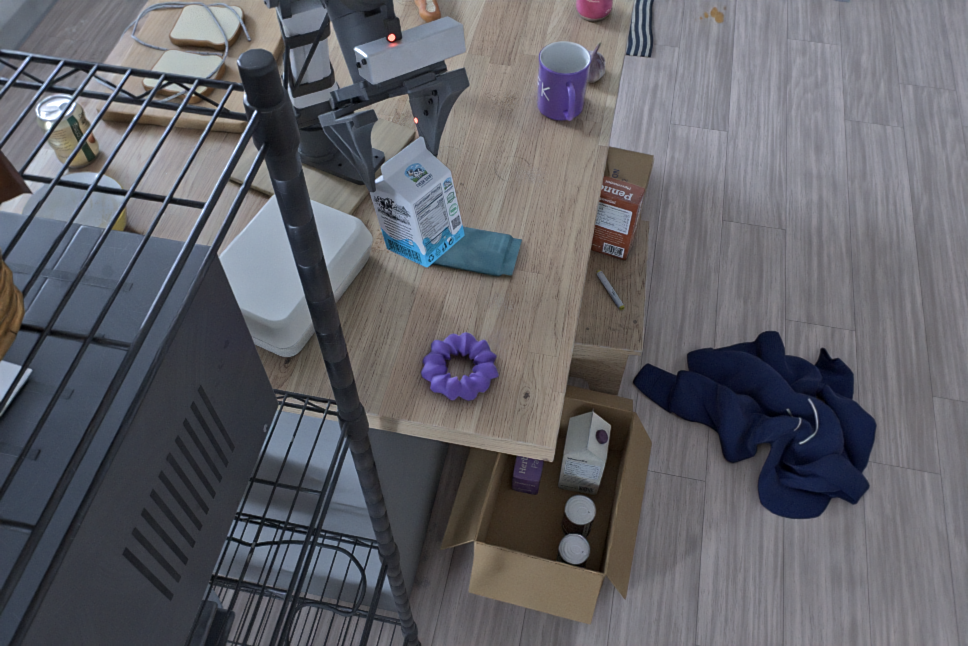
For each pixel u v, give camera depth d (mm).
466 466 1903
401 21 1515
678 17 2996
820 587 1847
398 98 1398
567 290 1172
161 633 717
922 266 2354
